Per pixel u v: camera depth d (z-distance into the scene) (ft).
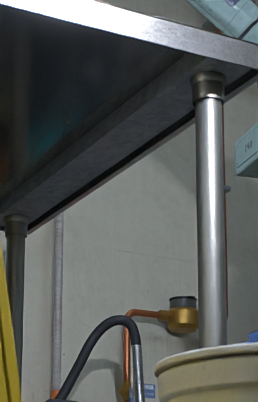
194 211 12.693
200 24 13.369
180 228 12.546
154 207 12.442
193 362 3.612
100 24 4.570
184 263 12.463
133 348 10.193
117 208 12.204
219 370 3.517
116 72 5.260
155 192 12.495
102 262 11.955
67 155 6.248
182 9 13.289
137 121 5.606
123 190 12.295
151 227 12.361
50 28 4.825
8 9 4.661
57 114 5.776
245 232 12.976
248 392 3.474
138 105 5.460
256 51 4.945
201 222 4.869
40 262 11.595
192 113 5.652
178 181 12.682
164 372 3.778
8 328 2.983
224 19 7.344
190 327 11.825
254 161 6.945
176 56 5.082
